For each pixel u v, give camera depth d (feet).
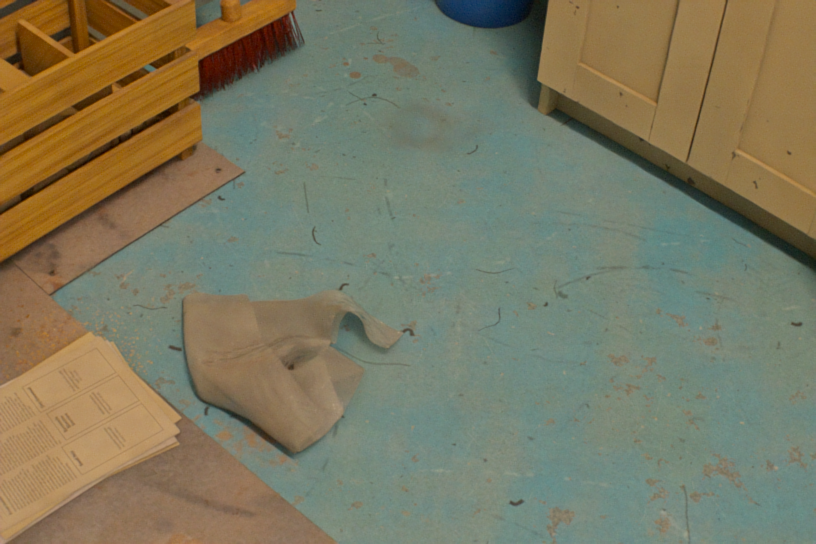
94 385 5.013
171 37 5.519
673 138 5.945
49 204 5.459
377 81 6.725
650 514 4.739
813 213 5.552
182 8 5.471
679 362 5.338
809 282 5.759
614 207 6.069
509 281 5.648
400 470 4.842
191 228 5.788
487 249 5.795
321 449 4.895
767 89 5.412
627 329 5.467
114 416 4.903
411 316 5.454
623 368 5.296
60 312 5.329
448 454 4.912
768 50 5.294
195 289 5.499
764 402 5.190
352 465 4.846
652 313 5.549
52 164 5.341
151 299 5.438
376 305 5.491
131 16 5.934
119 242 5.673
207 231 5.779
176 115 5.864
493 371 5.246
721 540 4.657
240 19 6.458
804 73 5.216
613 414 5.105
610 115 6.166
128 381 5.042
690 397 5.193
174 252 5.664
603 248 5.846
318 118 6.454
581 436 5.012
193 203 5.903
